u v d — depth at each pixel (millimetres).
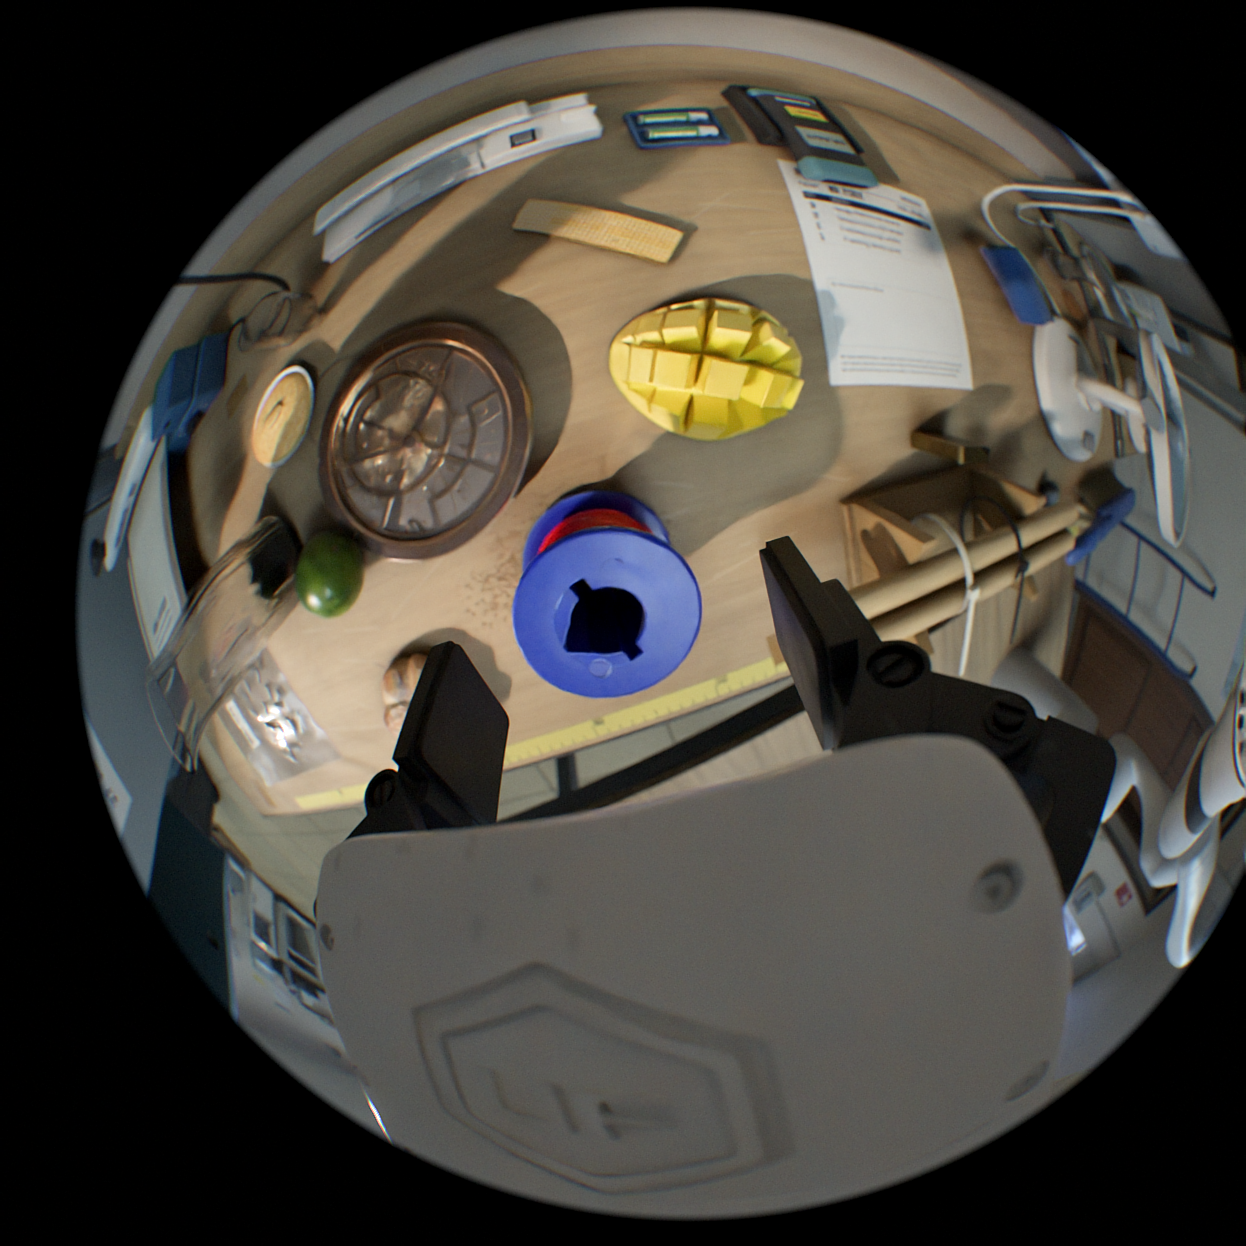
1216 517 374
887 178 185
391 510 241
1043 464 355
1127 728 1328
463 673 107
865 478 320
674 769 510
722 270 229
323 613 217
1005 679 552
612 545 216
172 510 135
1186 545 660
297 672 274
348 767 328
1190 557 644
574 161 156
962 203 192
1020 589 283
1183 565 708
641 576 227
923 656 68
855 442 305
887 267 239
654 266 220
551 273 207
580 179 169
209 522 181
